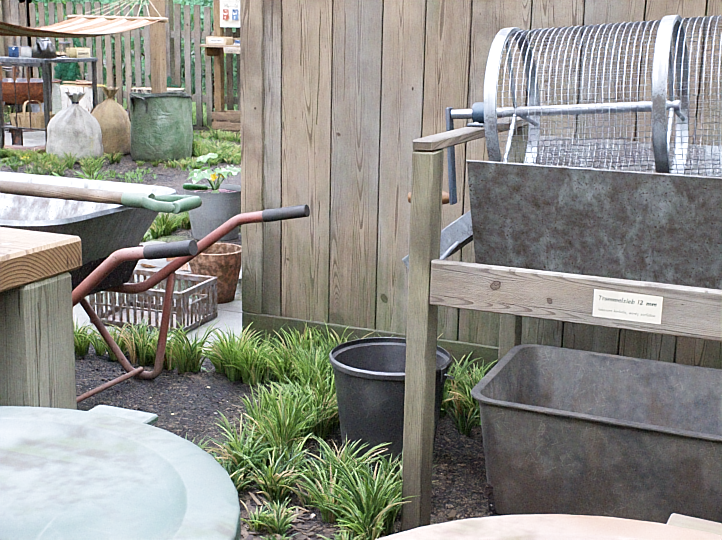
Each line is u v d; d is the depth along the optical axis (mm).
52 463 583
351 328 3089
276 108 3065
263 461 2424
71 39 10698
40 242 851
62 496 542
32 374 841
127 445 602
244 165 3128
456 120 2853
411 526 2168
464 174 2881
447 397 2929
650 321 1888
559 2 2685
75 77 10722
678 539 499
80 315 3786
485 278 1999
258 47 3034
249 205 3148
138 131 7903
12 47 8131
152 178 7174
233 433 2730
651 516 2148
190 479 553
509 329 2713
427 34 2840
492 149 2155
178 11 10143
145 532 506
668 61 2113
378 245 3019
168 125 7871
